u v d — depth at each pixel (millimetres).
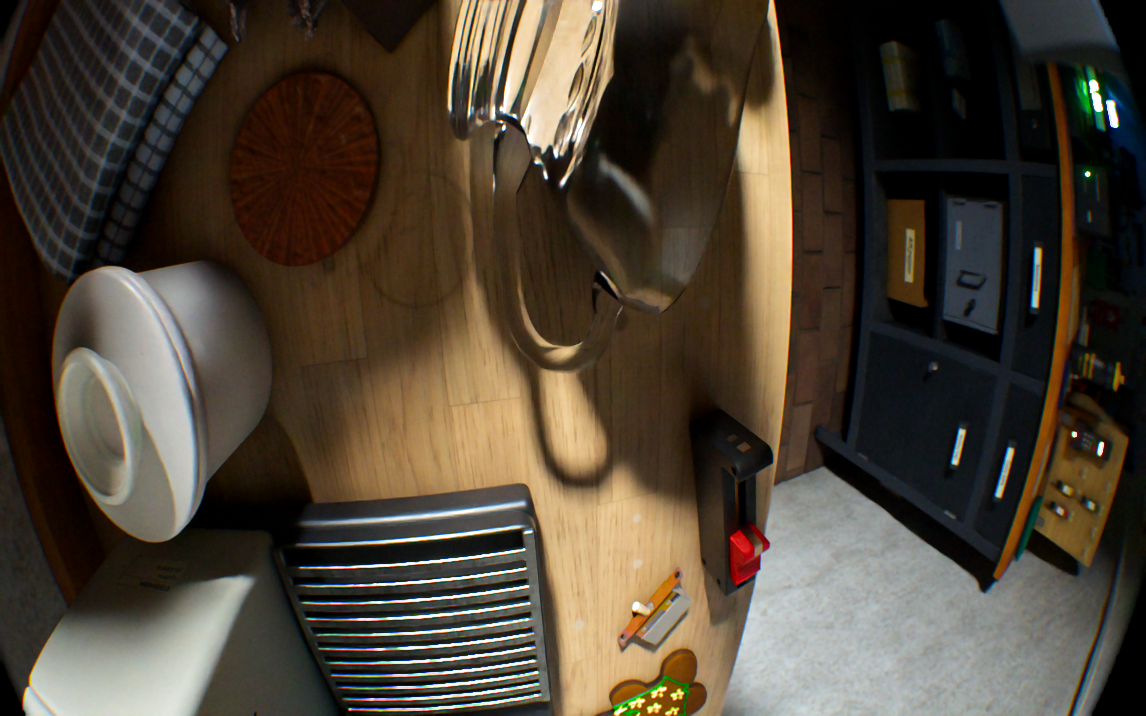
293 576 182
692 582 301
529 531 204
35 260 130
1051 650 328
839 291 1389
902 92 954
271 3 161
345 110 181
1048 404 499
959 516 793
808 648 809
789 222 256
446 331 224
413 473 236
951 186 843
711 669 337
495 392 237
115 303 99
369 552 205
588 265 233
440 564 197
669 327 251
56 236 96
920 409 971
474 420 237
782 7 1116
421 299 218
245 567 158
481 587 223
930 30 734
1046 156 465
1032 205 514
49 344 150
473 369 231
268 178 178
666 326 250
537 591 212
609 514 269
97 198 111
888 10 875
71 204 99
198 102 162
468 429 238
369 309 213
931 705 483
